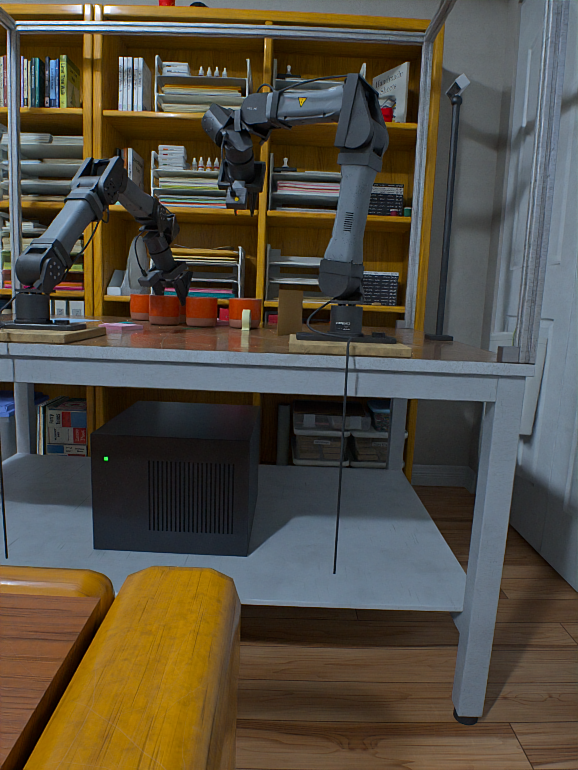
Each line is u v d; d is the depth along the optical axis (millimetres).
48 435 2086
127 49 2106
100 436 1182
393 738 1009
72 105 1969
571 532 1578
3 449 2048
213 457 1188
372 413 2175
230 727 156
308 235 2238
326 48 2053
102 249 1945
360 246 997
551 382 1738
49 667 138
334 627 1358
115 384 935
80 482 1648
